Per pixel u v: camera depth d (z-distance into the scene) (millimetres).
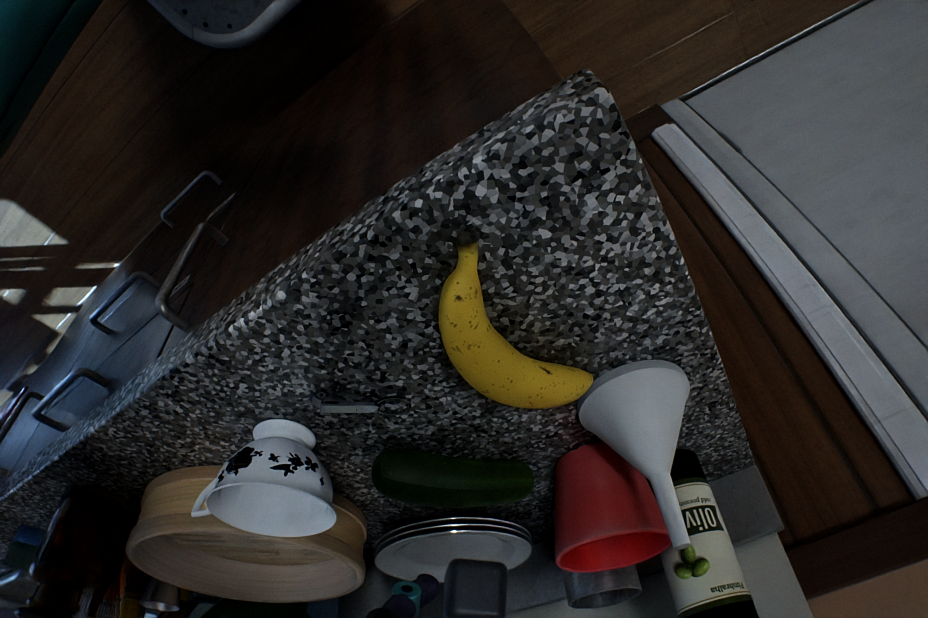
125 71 938
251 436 394
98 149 1052
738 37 1010
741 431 467
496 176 248
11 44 182
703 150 953
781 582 449
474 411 391
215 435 390
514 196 257
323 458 426
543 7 952
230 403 360
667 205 918
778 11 968
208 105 1022
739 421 452
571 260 291
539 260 289
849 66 869
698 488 437
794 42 1017
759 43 1020
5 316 1384
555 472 461
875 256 630
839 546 444
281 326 308
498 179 249
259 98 1029
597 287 308
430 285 295
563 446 444
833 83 868
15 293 1324
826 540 454
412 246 274
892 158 698
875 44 861
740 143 923
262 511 382
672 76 1074
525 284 301
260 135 931
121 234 1229
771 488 537
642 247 288
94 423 382
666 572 415
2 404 1705
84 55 899
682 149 967
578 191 258
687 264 809
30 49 192
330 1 905
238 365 330
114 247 1256
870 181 701
